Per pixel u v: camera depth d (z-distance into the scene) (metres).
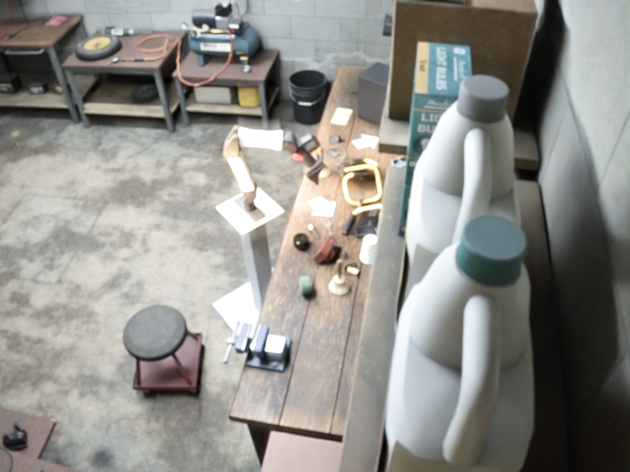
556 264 0.695
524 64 0.786
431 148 0.536
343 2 3.984
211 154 4.260
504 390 0.384
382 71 2.809
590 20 0.631
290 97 4.724
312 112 4.390
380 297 0.680
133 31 4.373
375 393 0.591
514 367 0.397
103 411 2.785
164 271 3.446
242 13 4.200
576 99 0.674
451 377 0.392
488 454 0.356
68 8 4.407
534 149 0.845
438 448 0.361
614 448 0.436
